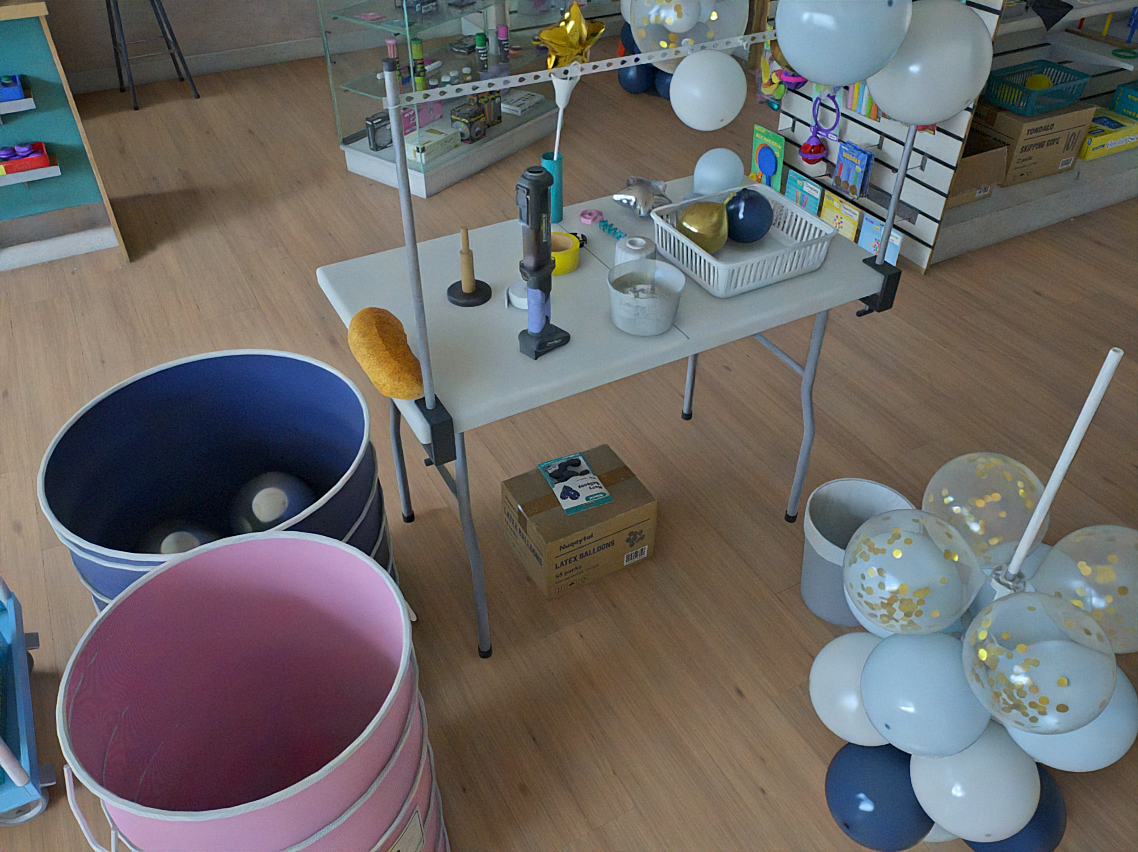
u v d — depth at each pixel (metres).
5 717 1.737
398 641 1.403
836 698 1.578
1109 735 1.341
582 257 1.927
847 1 1.249
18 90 2.905
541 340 1.616
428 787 1.438
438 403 1.527
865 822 1.579
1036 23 2.938
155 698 1.392
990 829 1.429
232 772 1.641
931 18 1.394
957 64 1.392
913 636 1.436
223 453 2.023
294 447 2.043
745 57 5.189
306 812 1.107
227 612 1.443
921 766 1.495
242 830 1.075
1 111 2.906
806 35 1.291
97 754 1.230
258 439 2.026
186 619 1.393
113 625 1.273
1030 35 3.716
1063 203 3.611
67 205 3.289
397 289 1.824
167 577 1.333
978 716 1.369
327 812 1.134
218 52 4.954
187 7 4.771
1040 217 3.587
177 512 2.029
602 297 1.804
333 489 1.556
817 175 3.665
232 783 1.654
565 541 2.056
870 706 1.433
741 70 1.325
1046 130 3.486
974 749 1.449
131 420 1.833
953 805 1.441
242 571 1.399
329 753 1.753
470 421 1.537
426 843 1.425
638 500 2.141
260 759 1.686
